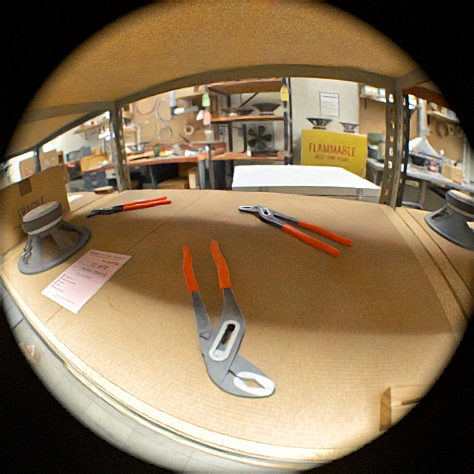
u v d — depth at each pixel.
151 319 0.210
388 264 0.271
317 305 0.220
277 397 0.131
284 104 1.465
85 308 0.214
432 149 1.485
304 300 0.230
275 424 0.109
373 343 0.162
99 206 0.597
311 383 0.139
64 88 0.294
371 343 0.162
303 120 1.996
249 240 0.360
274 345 0.179
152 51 0.278
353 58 0.301
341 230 0.378
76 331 0.179
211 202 0.544
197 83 0.518
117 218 0.486
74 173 2.587
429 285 0.213
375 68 0.321
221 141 2.363
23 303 0.202
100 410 0.666
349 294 0.229
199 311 0.211
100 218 0.497
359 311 0.203
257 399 0.131
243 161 2.399
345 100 1.747
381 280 0.243
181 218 0.459
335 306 0.215
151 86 0.540
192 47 0.297
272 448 0.093
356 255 0.301
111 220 0.477
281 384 0.142
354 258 0.295
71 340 0.166
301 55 0.345
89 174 2.307
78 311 0.207
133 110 2.438
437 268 0.247
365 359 0.148
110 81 0.381
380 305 0.204
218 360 0.156
